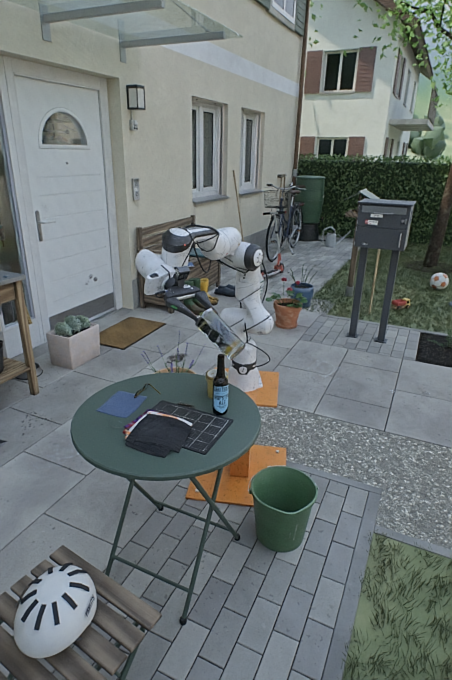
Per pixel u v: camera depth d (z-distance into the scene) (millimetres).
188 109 5102
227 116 6005
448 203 6483
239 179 7075
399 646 1571
